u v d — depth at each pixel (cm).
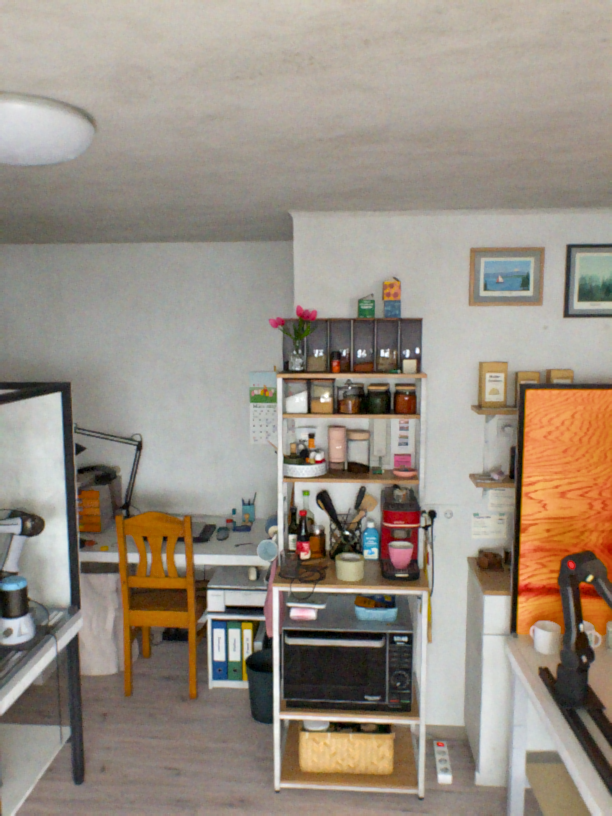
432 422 287.6
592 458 236.5
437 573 295.4
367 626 261.2
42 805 261.3
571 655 192.9
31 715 322.0
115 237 361.4
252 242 380.2
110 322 391.7
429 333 283.1
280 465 271.1
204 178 218.7
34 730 271.6
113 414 398.3
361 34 111.3
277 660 261.2
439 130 165.9
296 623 263.7
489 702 261.0
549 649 228.2
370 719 261.5
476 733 270.4
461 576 294.7
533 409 235.3
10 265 392.0
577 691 194.1
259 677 309.7
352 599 286.9
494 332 281.1
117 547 345.4
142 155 189.3
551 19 106.1
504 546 291.7
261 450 394.3
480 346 282.2
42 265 390.6
